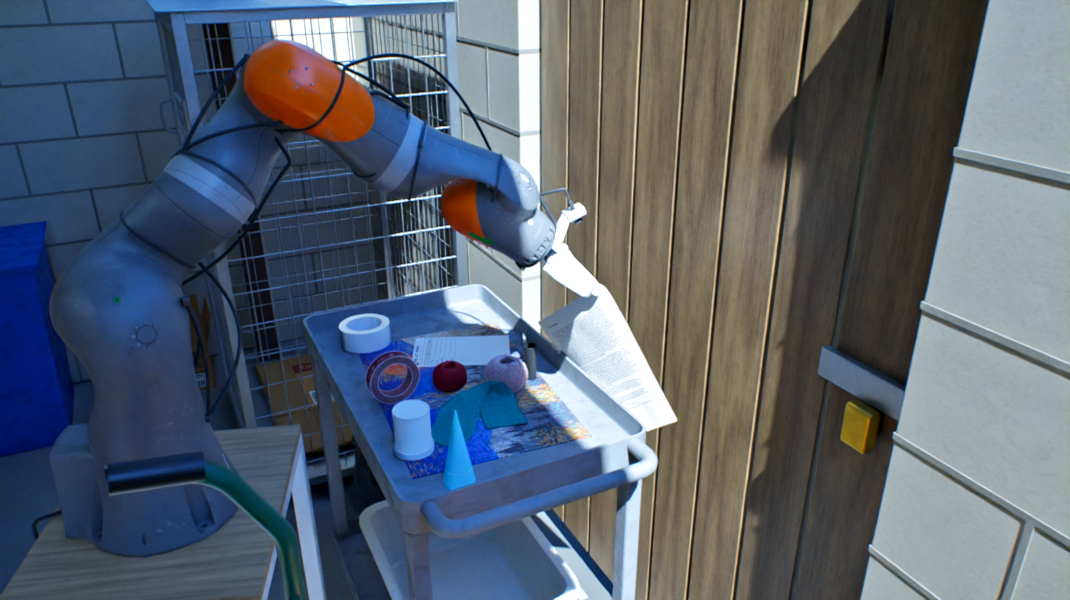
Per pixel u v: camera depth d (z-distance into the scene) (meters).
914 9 1.002
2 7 2.715
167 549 1.208
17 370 2.691
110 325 1.066
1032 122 0.847
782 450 1.395
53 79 2.856
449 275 2.721
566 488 1.247
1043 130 0.838
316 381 1.869
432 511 1.200
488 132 2.181
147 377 1.110
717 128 1.388
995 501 0.973
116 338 1.070
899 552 1.130
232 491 0.844
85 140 2.971
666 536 1.820
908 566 1.120
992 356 0.941
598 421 1.506
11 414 2.743
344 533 2.115
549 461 1.313
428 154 1.283
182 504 1.215
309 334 1.763
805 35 1.177
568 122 1.874
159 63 2.987
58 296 1.102
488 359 1.733
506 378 1.563
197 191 1.132
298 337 3.643
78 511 1.229
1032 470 0.923
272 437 1.497
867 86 1.088
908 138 1.045
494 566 2.004
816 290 1.247
